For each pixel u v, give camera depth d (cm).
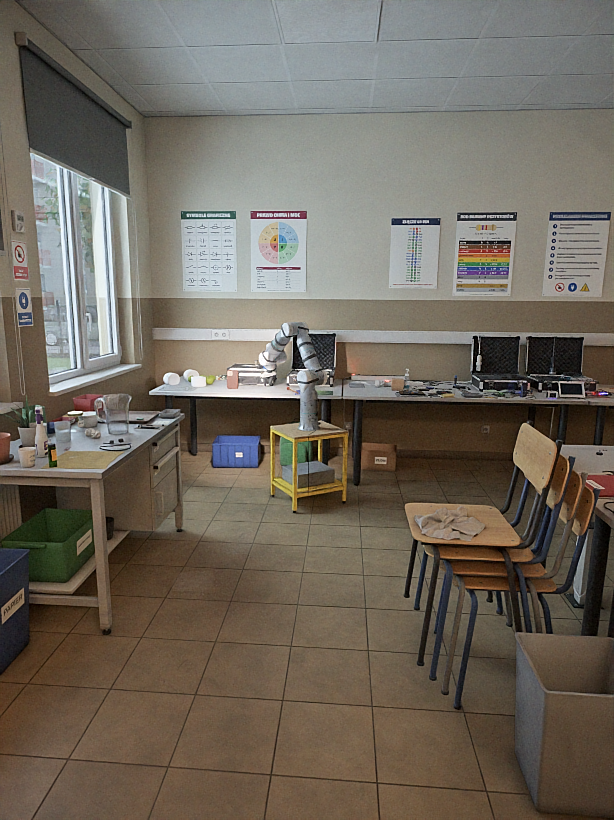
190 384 472.2
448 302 493.6
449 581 194.2
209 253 501.8
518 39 334.0
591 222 470.4
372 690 211.9
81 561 267.6
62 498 309.1
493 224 477.2
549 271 480.9
